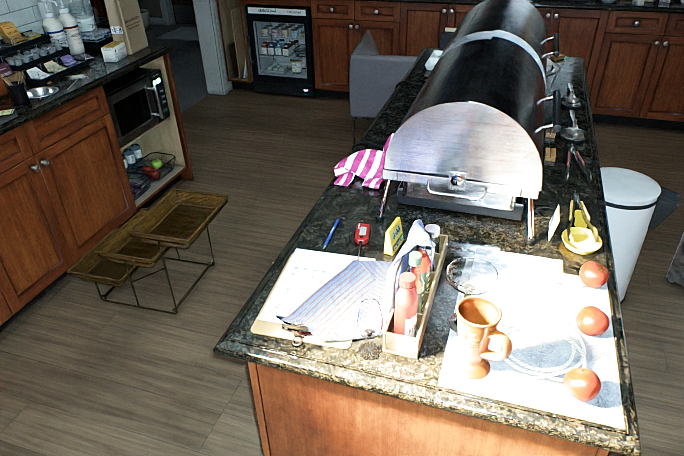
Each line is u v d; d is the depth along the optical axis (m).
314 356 1.127
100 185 2.863
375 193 1.685
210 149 4.108
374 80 3.628
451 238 1.471
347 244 1.460
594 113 4.225
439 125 1.351
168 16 7.417
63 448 1.990
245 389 2.195
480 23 1.973
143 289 2.741
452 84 1.431
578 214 1.524
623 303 2.564
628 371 1.084
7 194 2.332
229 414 2.096
